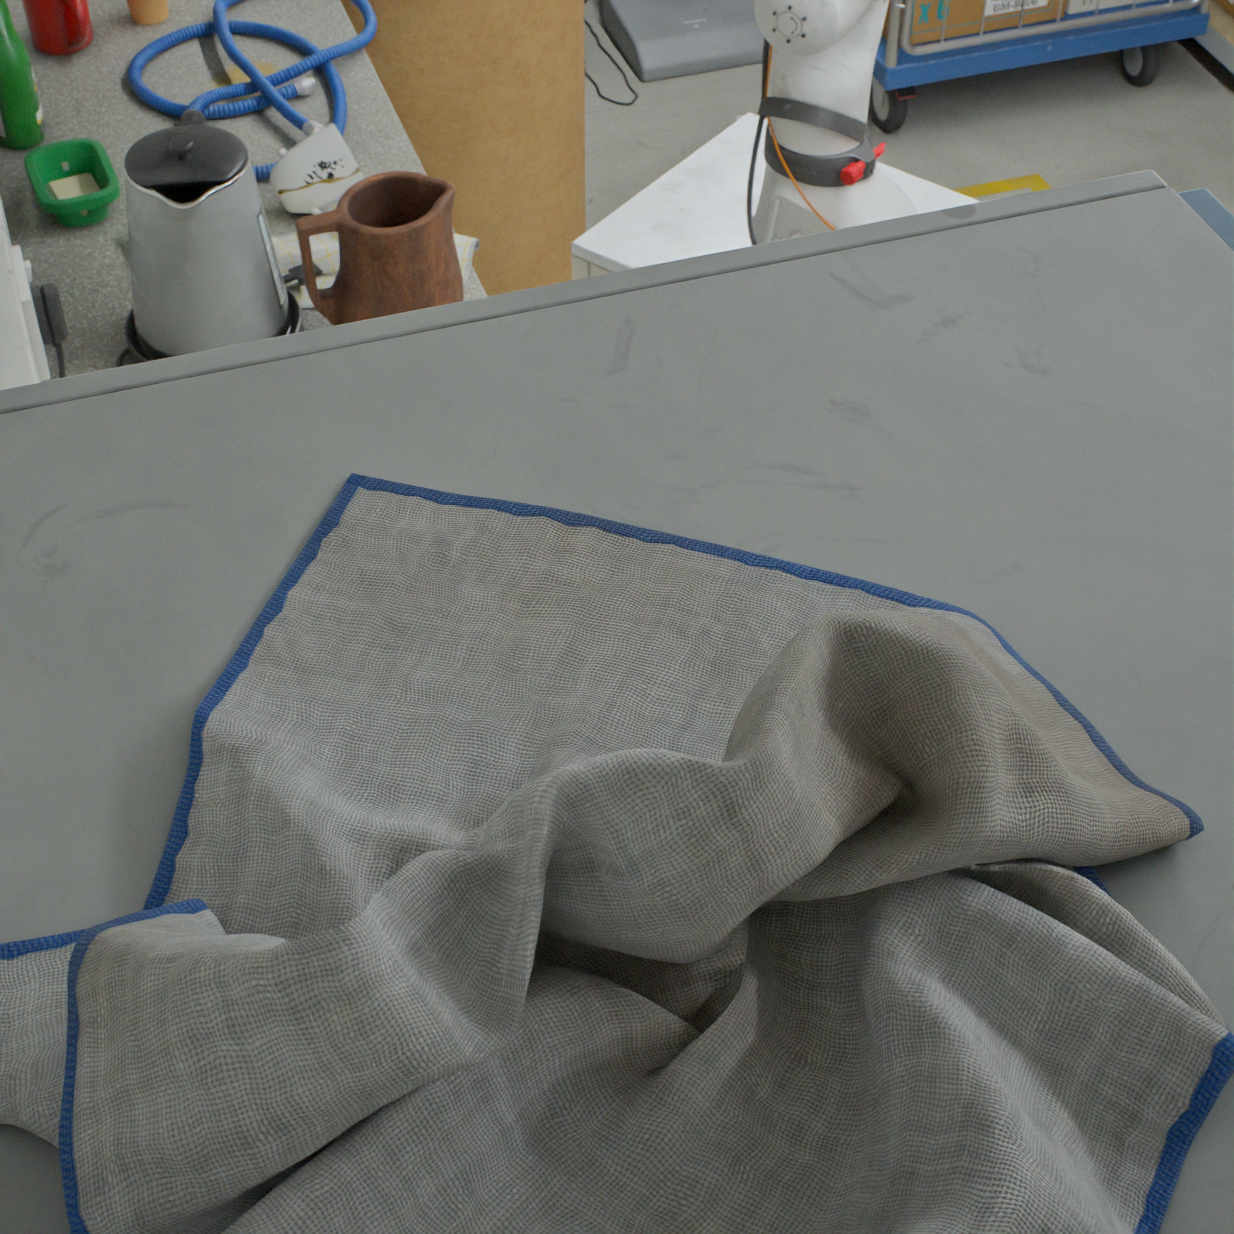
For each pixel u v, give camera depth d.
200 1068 0.364
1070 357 0.587
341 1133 0.392
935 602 0.510
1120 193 0.651
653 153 4.038
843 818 0.411
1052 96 4.213
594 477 0.547
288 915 0.433
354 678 0.490
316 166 2.191
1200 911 0.444
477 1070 0.384
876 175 2.291
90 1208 0.371
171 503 0.537
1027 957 0.411
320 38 2.529
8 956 0.430
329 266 2.145
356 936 0.359
